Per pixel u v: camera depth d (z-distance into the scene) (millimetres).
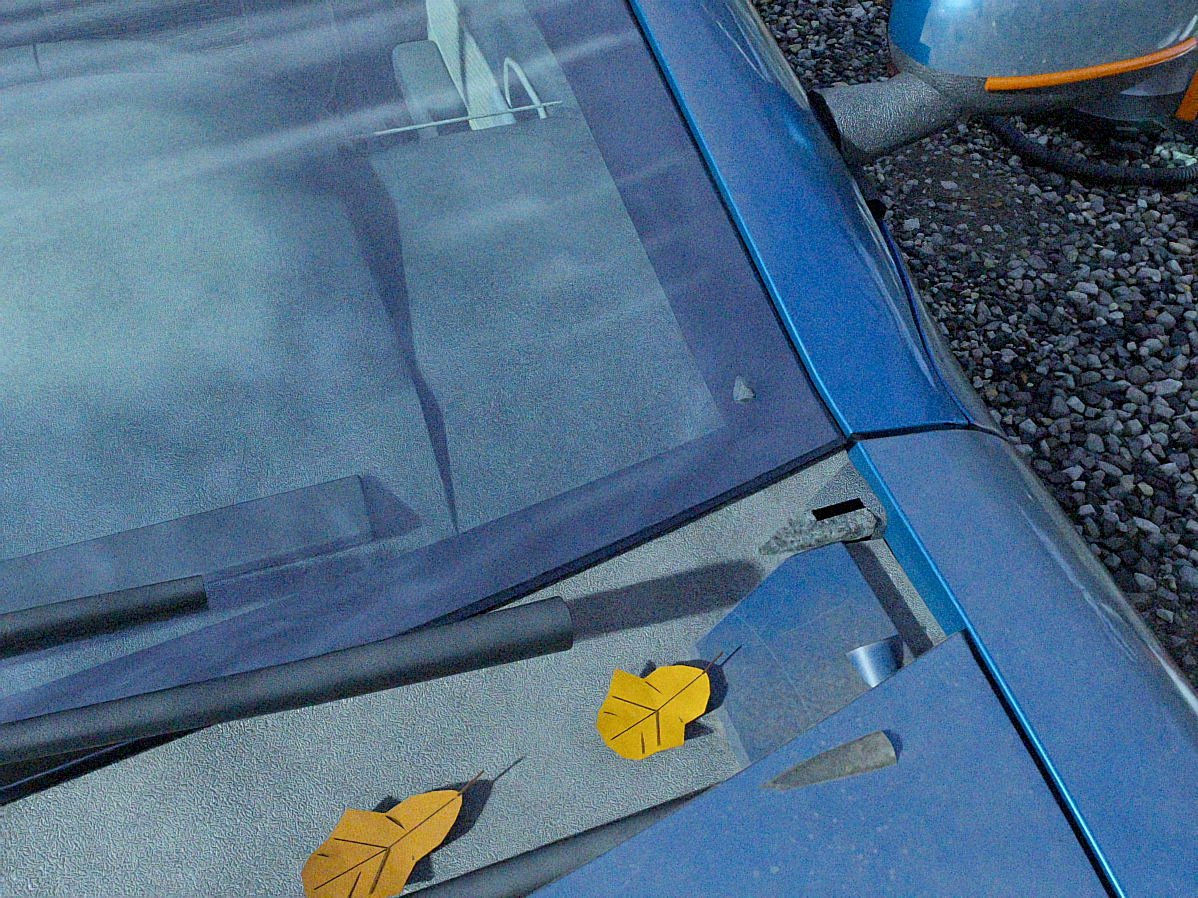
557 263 579
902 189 2370
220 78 654
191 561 448
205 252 532
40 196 532
